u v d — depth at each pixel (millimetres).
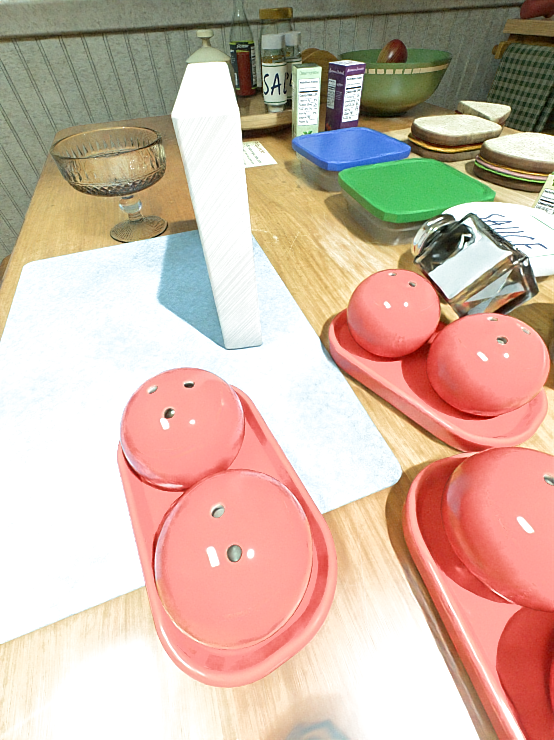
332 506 172
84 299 299
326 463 188
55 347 259
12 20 717
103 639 142
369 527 168
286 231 380
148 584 135
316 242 361
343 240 362
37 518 173
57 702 129
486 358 164
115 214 425
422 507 161
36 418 215
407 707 126
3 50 750
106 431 207
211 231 175
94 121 893
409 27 983
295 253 347
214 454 143
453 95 1173
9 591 152
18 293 309
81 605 147
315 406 214
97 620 146
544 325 263
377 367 222
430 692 128
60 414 216
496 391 165
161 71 866
